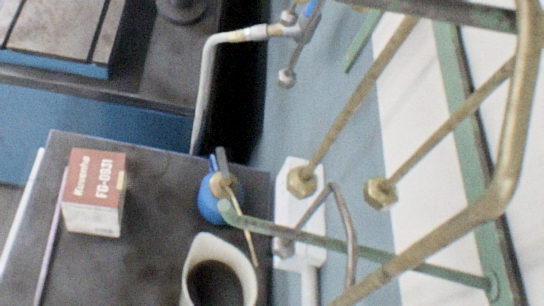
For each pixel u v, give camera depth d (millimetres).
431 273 328
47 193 1065
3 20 1332
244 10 2526
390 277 218
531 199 321
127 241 1012
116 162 949
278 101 1205
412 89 501
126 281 971
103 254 997
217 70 2298
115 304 949
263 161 1288
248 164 1552
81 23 1331
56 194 1064
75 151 961
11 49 1294
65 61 1290
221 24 2455
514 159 151
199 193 1033
